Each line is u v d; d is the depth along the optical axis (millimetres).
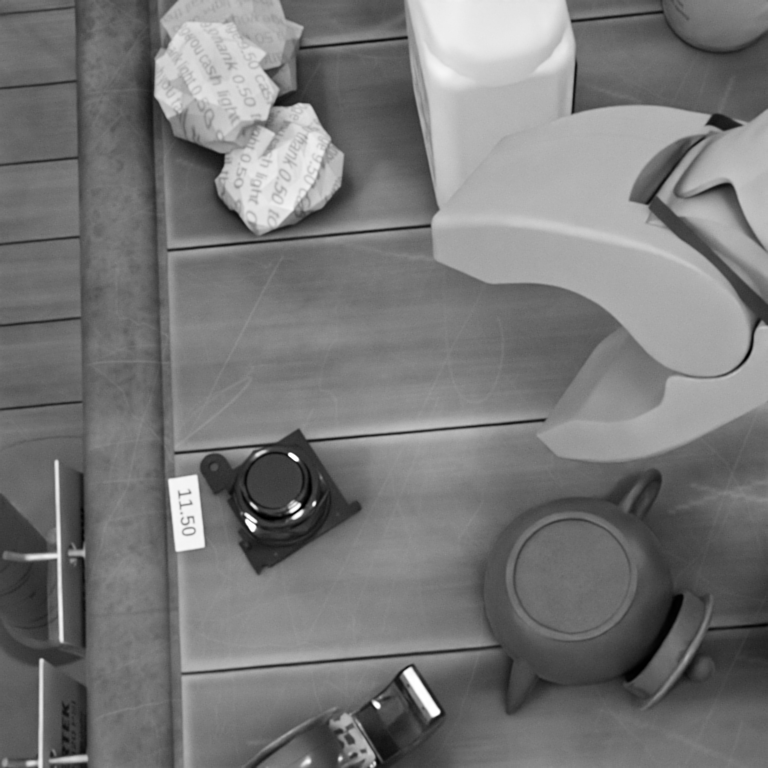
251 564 813
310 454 828
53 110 1899
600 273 586
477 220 609
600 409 638
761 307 563
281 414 838
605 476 818
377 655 798
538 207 596
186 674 805
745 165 561
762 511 807
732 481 813
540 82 735
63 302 1827
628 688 756
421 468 825
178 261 868
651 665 740
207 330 855
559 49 725
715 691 783
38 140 1889
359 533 817
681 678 786
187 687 800
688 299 575
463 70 722
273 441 834
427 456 827
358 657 799
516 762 779
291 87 870
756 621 792
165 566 821
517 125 766
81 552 844
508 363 839
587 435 641
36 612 1577
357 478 826
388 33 900
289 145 834
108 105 898
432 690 791
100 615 814
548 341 841
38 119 1897
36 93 1908
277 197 837
